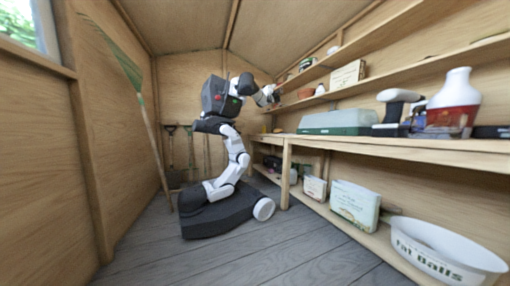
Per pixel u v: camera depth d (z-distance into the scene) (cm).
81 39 50.3
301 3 81.4
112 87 66.8
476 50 36.5
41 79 37.3
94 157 50.6
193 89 136.7
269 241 67.9
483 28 44.5
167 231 74.6
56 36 42.1
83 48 51.1
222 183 86.4
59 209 40.6
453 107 33.5
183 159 142.6
